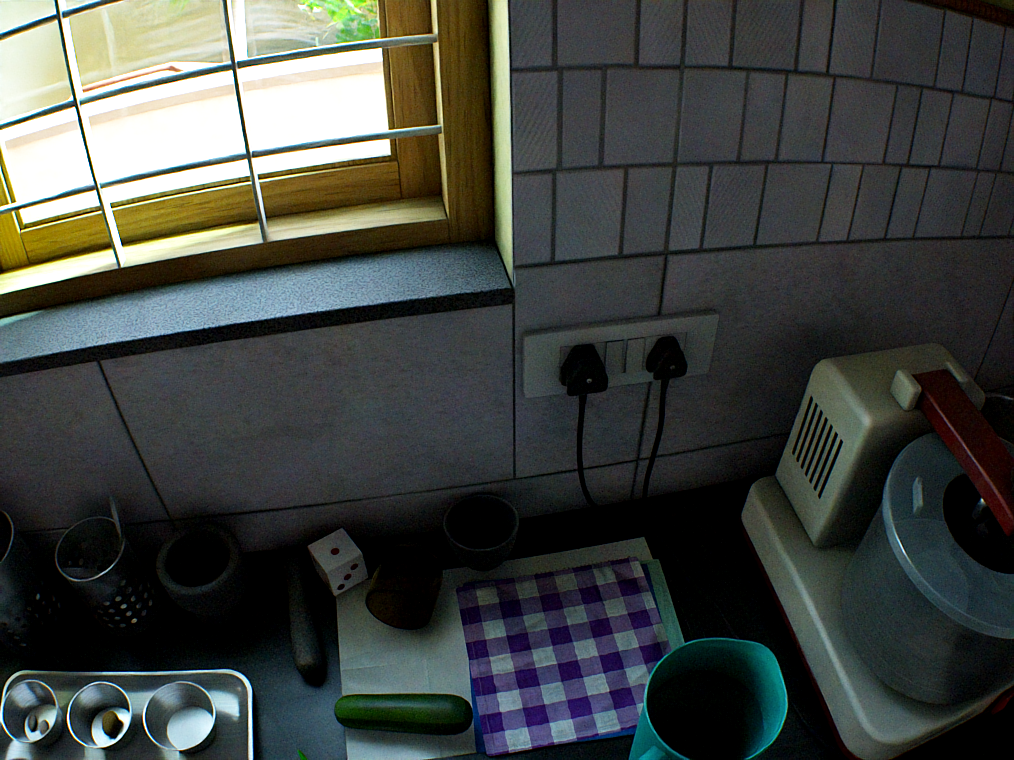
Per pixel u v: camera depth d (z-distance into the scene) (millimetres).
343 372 745
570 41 563
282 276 745
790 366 850
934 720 574
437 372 766
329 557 838
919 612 535
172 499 822
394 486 865
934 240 759
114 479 786
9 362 653
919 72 610
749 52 585
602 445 879
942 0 550
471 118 698
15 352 664
